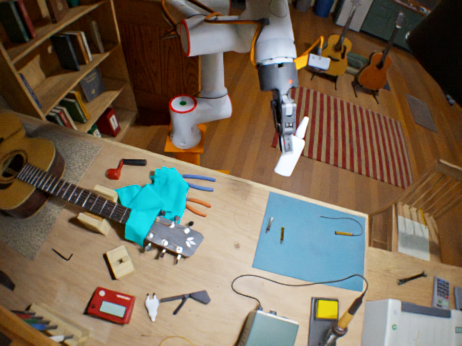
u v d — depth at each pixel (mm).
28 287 507
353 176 1991
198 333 525
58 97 1090
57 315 463
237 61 2754
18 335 199
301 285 611
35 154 634
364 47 3641
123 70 1623
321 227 721
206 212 711
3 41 805
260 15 362
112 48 1384
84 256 588
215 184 767
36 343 201
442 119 2803
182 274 604
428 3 3345
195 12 472
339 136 2234
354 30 4050
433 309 577
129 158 783
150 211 613
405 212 1311
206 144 1992
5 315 208
